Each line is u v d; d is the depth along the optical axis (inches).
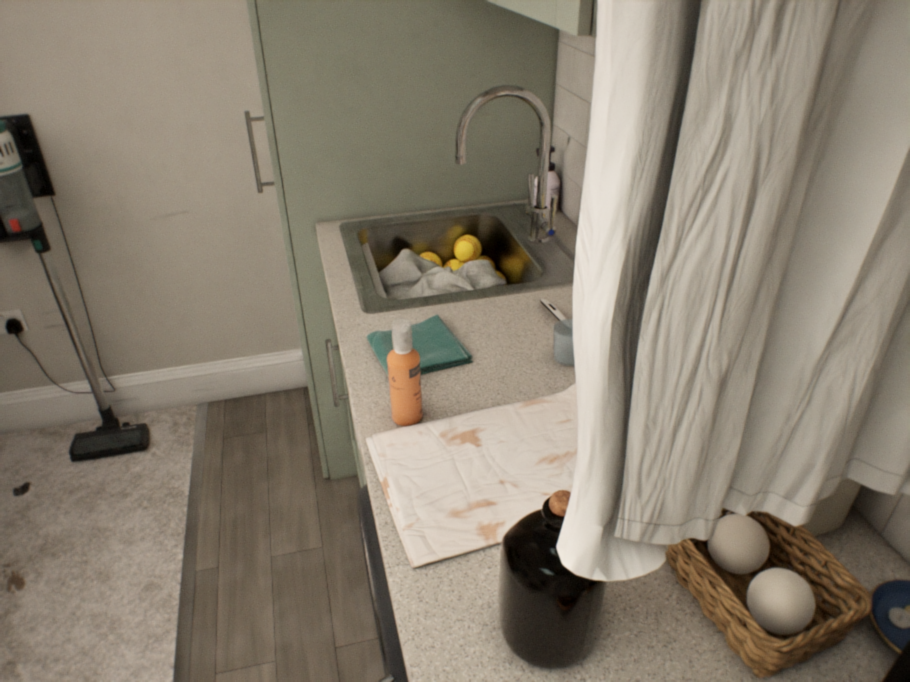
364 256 59.30
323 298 70.48
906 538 31.08
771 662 25.85
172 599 70.33
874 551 31.85
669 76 12.52
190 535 77.51
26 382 90.04
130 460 88.27
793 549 30.15
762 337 17.01
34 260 81.39
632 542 21.05
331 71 58.29
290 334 96.62
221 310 91.75
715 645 27.98
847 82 14.55
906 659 21.79
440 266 66.10
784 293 17.87
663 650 27.85
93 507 81.25
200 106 76.78
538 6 34.73
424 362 44.75
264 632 67.01
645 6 11.64
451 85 61.62
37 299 84.17
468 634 28.65
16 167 67.14
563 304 51.99
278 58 56.60
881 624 28.15
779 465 21.12
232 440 91.37
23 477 85.53
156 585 71.80
